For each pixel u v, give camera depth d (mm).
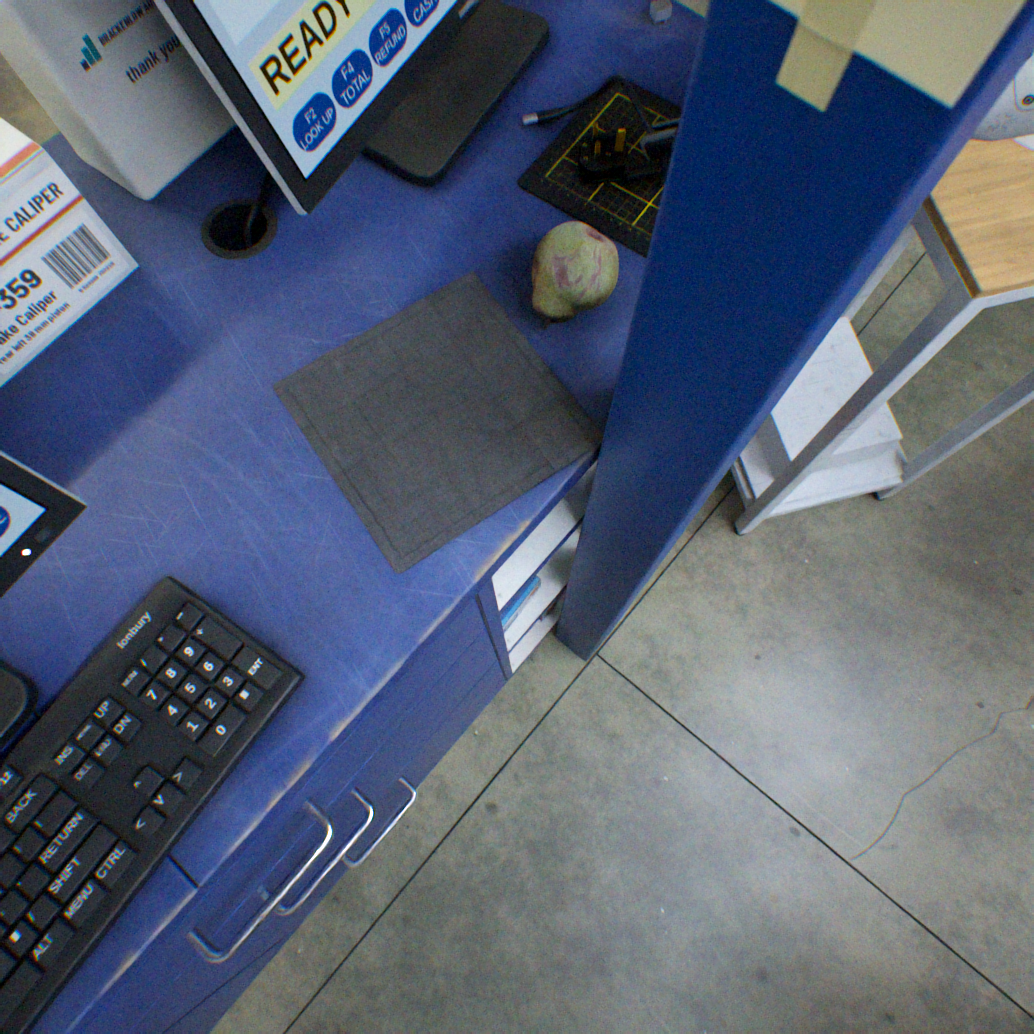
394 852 1410
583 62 728
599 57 731
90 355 615
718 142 266
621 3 756
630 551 721
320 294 637
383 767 819
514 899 1386
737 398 385
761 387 363
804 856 1416
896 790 1457
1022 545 1627
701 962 1356
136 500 573
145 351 616
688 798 1448
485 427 596
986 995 1343
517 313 633
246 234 669
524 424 597
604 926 1373
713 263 317
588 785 1454
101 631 540
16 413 596
